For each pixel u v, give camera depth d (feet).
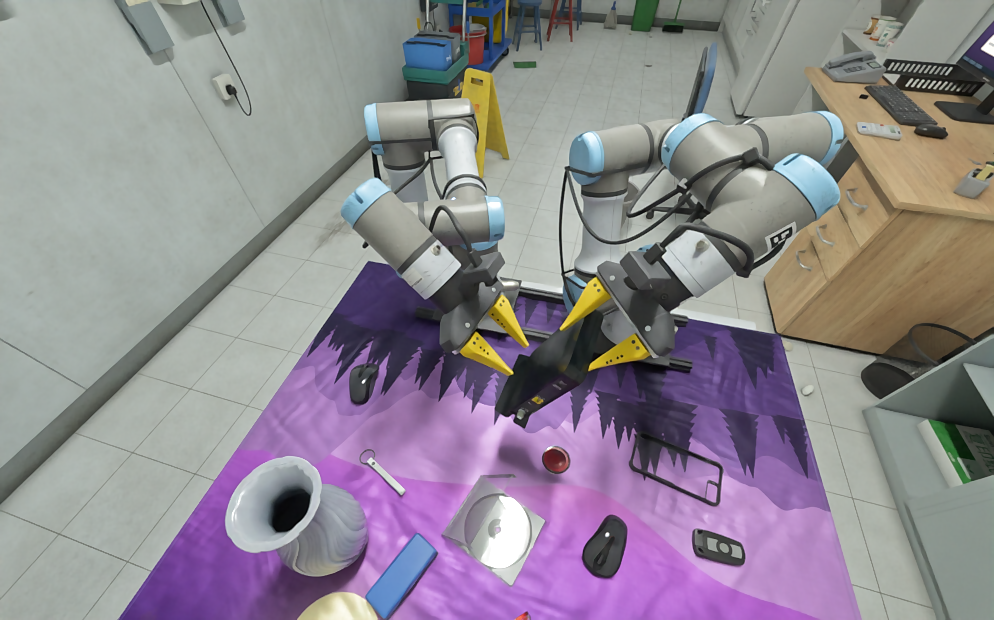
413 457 2.292
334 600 1.847
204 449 4.854
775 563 1.950
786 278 6.035
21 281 4.200
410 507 2.114
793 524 2.066
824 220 5.413
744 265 1.184
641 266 1.103
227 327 6.126
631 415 2.471
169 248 5.647
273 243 7.477
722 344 2.838
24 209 4.100
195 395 5.344
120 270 5.097
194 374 5.563
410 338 2.865
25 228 4.139
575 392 2.577
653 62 14.349
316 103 7.837
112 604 3.839
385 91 10.119
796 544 2.005
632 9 17.263
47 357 4.560
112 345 5.201
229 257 6.660
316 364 2.714
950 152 4.794
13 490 4.519
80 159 4.454
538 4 14.175
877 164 4.597
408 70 9.626
